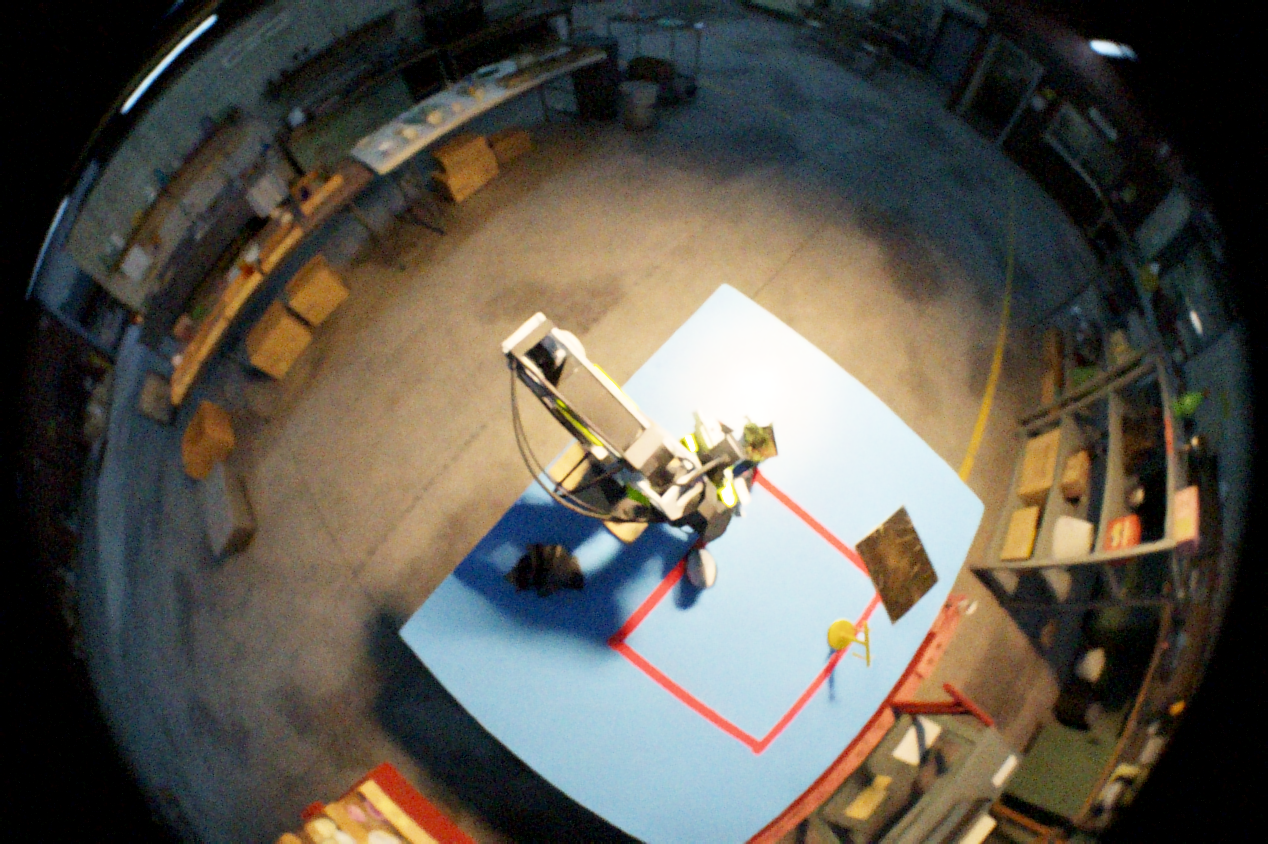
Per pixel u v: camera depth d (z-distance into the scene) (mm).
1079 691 778
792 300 1890
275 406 1809
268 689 1201
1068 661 1033
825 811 929
